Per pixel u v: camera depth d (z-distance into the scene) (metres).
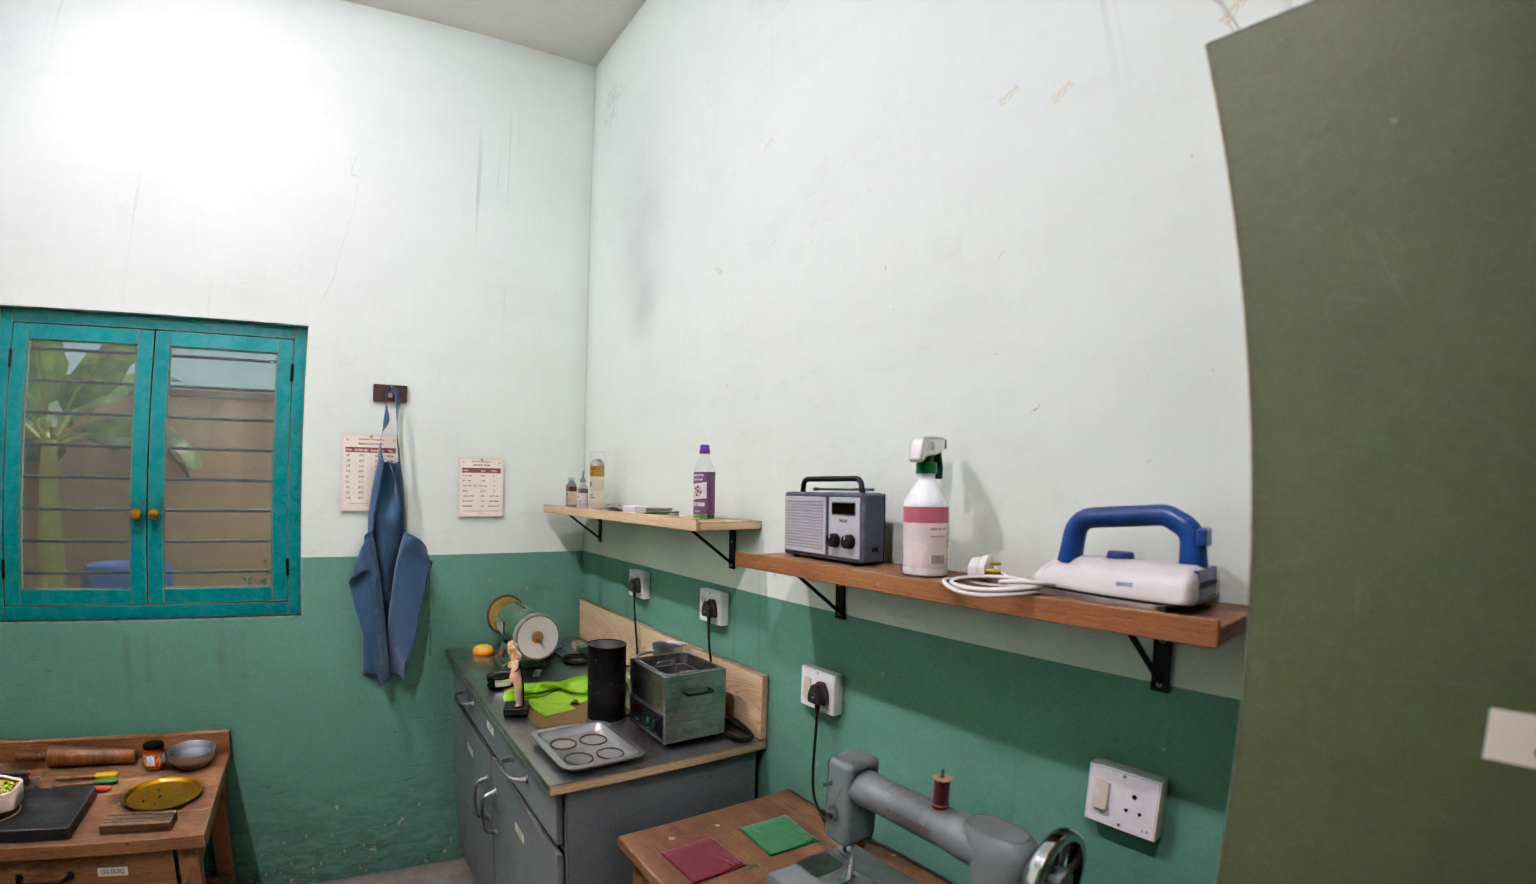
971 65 0.998
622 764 1.331
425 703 2.225
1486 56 0.227
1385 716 0.285
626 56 2.301
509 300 2.399
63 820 1.264
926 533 0.965
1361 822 0.288
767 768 1.473
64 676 1.666
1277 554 0.350
